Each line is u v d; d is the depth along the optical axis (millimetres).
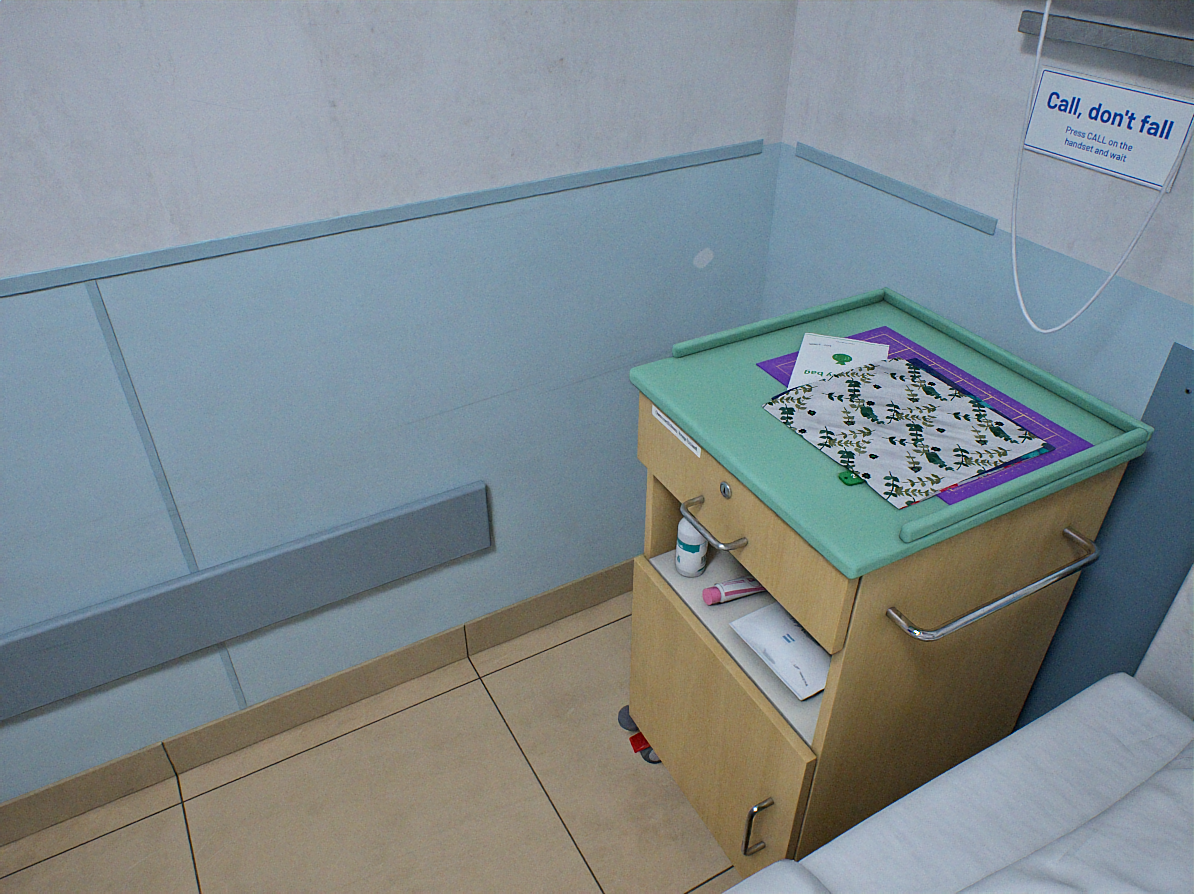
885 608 1005
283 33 1140
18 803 1538
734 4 1438
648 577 1403
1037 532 1092
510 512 1772
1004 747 980
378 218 1324
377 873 1526
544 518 1828
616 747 1732
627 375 1738
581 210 1494
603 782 1669
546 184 1433
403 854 1554
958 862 868
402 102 1258
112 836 1584
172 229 1195
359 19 1176
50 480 1287
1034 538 1096
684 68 1453
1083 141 1128
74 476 1301
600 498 1880
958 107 1279
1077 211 1166
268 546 1530
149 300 1227
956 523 961
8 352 1173
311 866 1536
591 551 1953
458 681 1867
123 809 1627
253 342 1331
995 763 961
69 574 1376
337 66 1192
